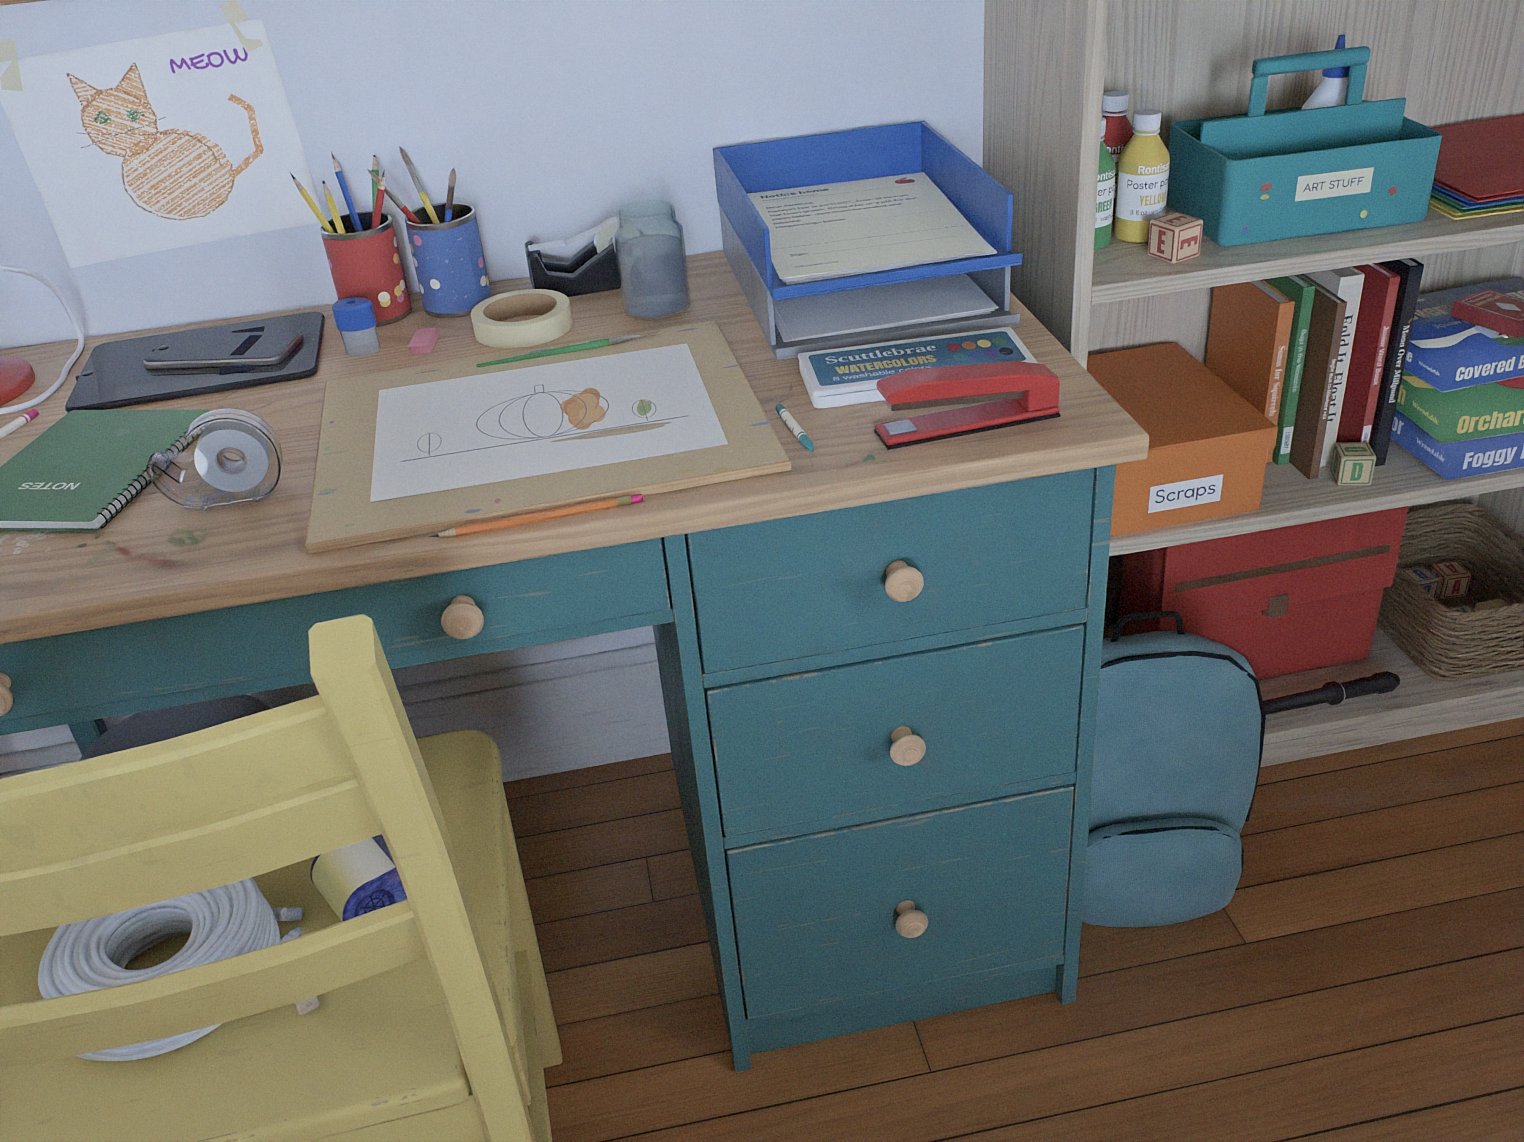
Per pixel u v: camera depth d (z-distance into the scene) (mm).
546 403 1269
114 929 1074
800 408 1243
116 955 1077
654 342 1374
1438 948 1592
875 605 1213
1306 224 1468
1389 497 1628
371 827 812
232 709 1734
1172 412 1605
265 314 1551
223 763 713
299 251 1533
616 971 1656
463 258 1469
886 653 1247
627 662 1900
